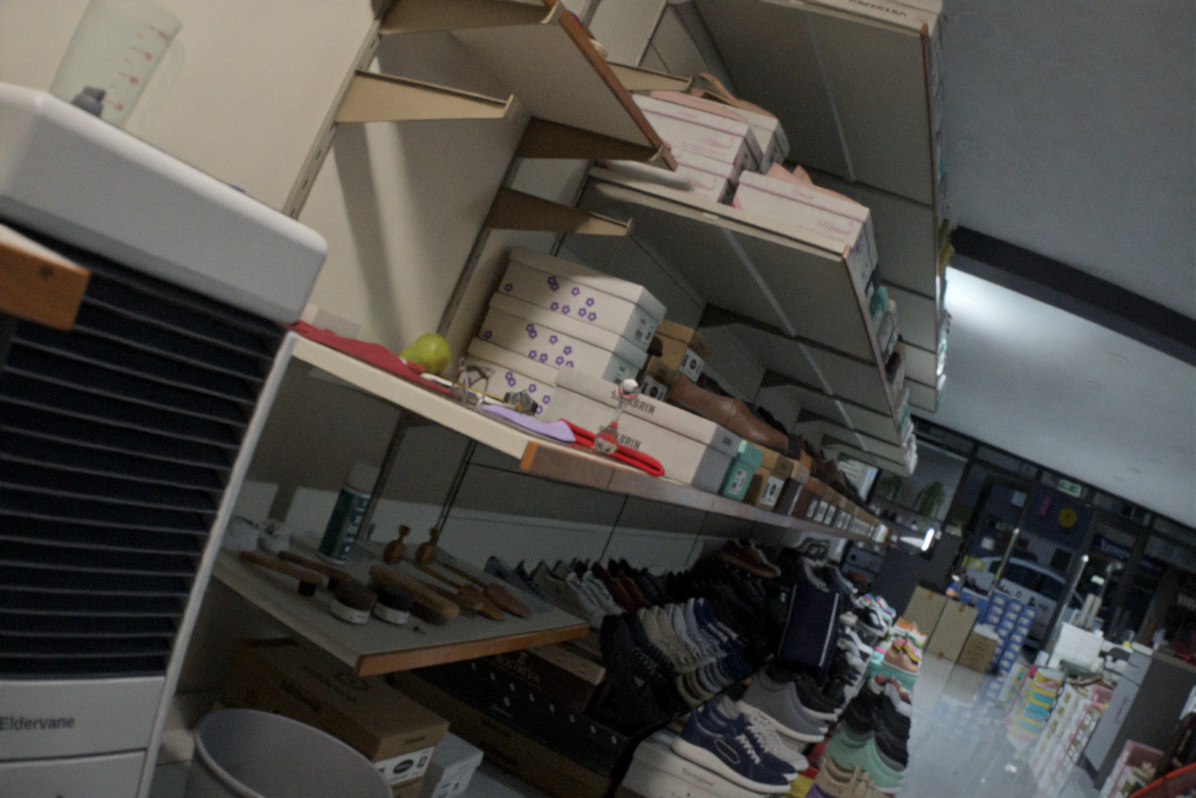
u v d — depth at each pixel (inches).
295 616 50.43
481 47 63.06
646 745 78.23
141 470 32.37
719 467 66.76
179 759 57.52
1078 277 167.84
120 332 29.34
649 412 63.53
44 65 36.36
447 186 70.05
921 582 335.10
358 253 63.87
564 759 80.24
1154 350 188.98
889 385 141.23
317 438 67.17
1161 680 159.75
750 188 83.91
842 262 81.25
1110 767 160.20
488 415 40.99
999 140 132.88
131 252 28.10
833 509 130.85
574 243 90.69
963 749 166.01
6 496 26.85
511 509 99.88
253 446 36.96
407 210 66.90
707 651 99.79
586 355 76.32
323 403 66.40
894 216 134.37
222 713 44.03
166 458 32.86
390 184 64.08
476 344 79.57
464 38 62.39
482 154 72.44
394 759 57.49
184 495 35.24
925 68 85.14
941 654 324.76
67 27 36.58
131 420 31.00
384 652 50.70
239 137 50.26
